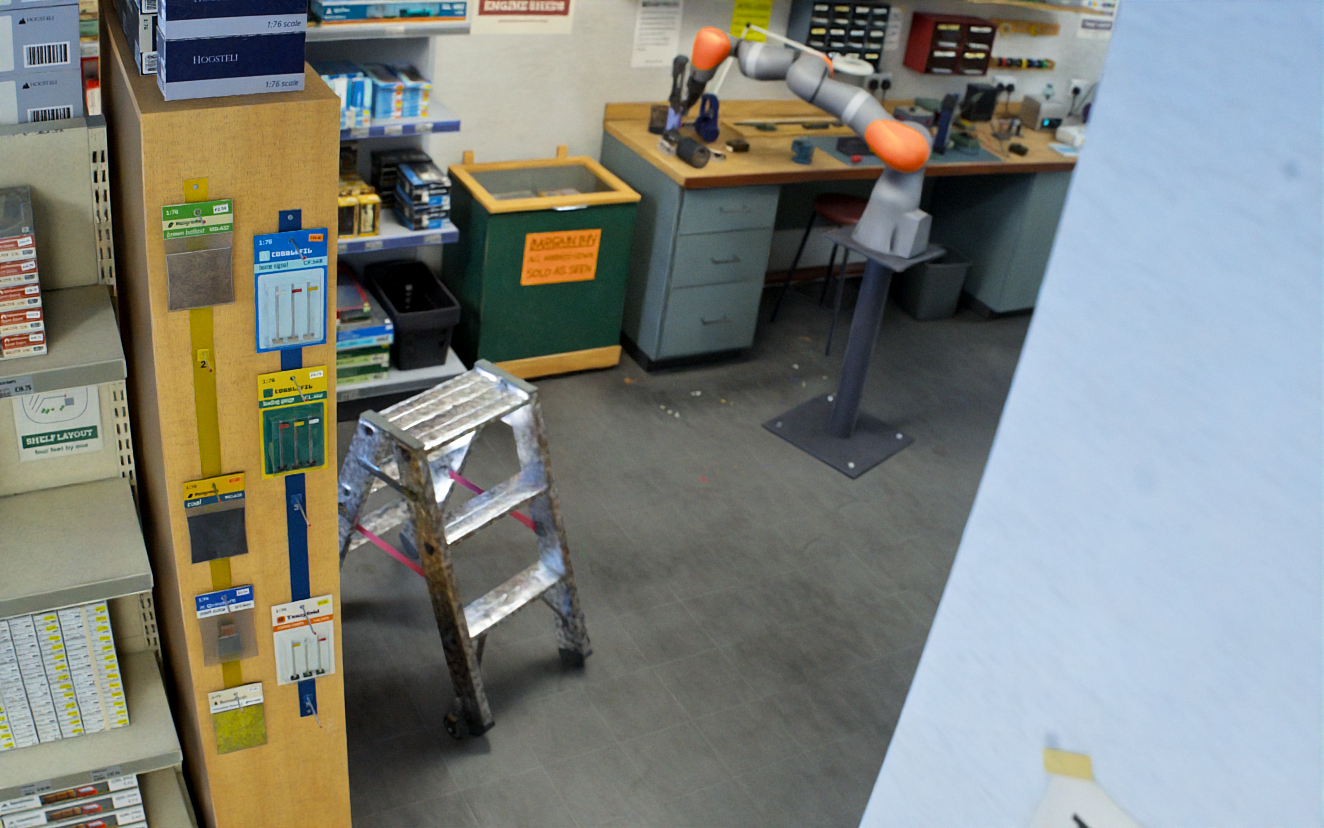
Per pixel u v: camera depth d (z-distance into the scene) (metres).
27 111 1.764
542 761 2.954
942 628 0.843
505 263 4.240
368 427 2.821
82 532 1.952
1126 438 0.672
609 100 4.709
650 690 3.235
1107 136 0.648
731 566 3.766
